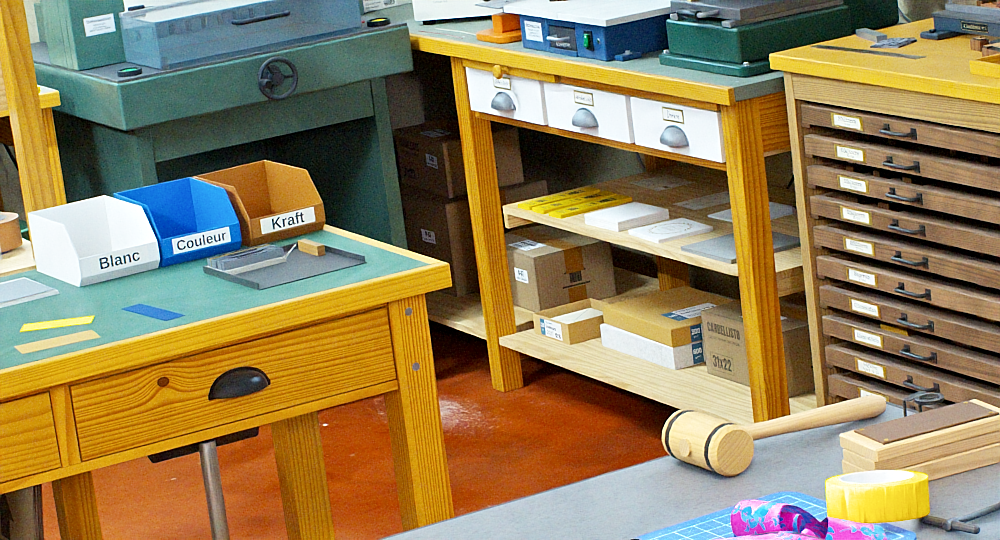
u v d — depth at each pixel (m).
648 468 3.298
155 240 4.632
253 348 4.330
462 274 7.378
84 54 6.746
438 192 7.440
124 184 6.826
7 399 4.155
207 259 4.570
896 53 5.452
